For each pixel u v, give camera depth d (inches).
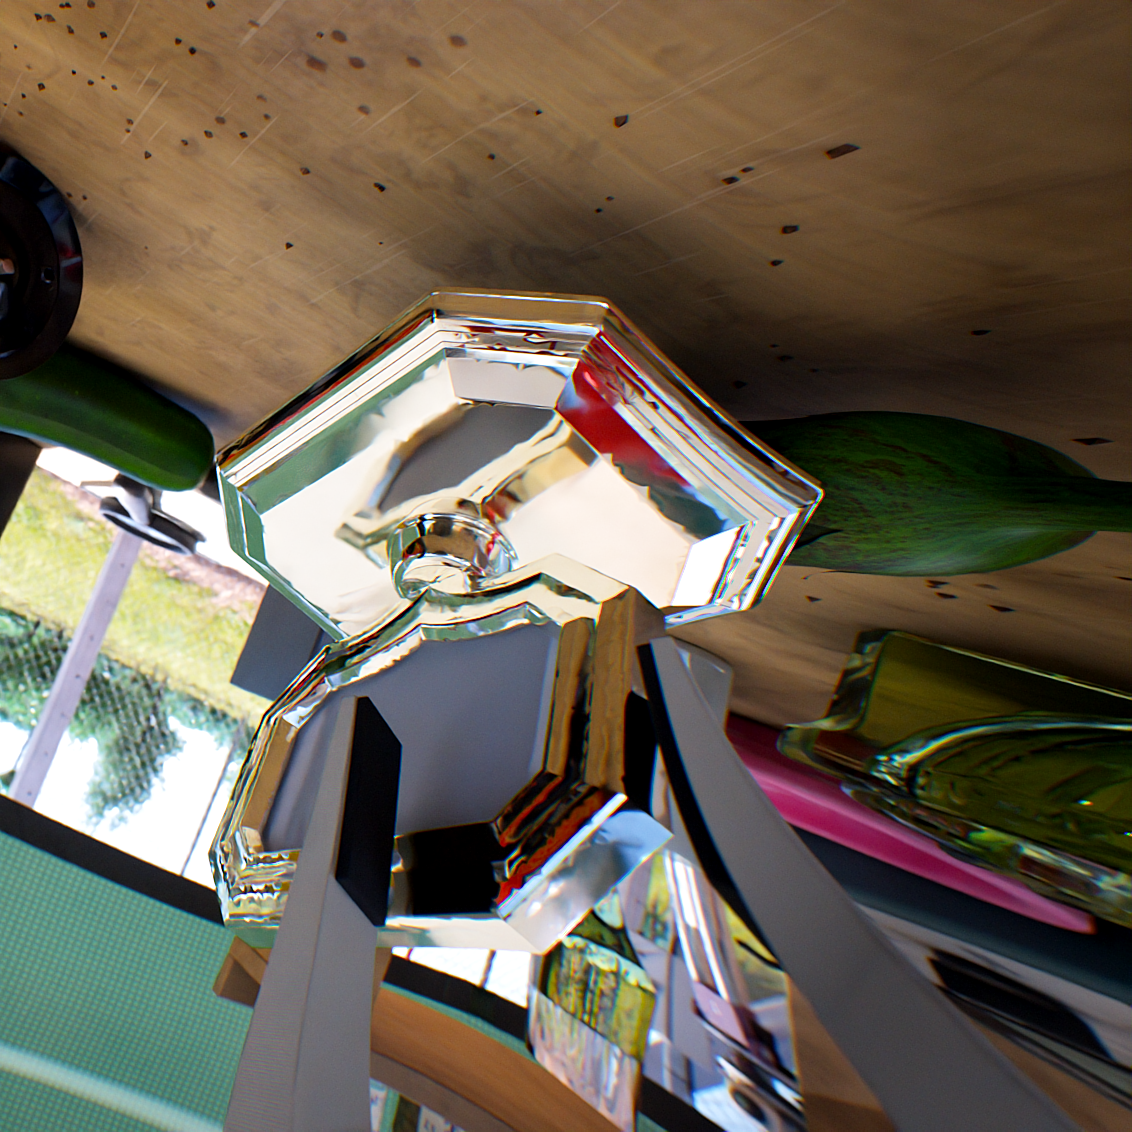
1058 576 8.93
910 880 18.81
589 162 5.97
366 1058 4.12
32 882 29.46
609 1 4.85
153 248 10.33
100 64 7.58
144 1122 29.06
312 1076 3.74
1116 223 5.55
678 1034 154.56
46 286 10.22
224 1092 29.78
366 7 5.67
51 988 28.82
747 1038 98.54
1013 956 18.25
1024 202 5.46
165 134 8.11
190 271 10.45
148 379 14.85
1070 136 5.14
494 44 5.44
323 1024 3.94
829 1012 3.08
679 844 13.80
